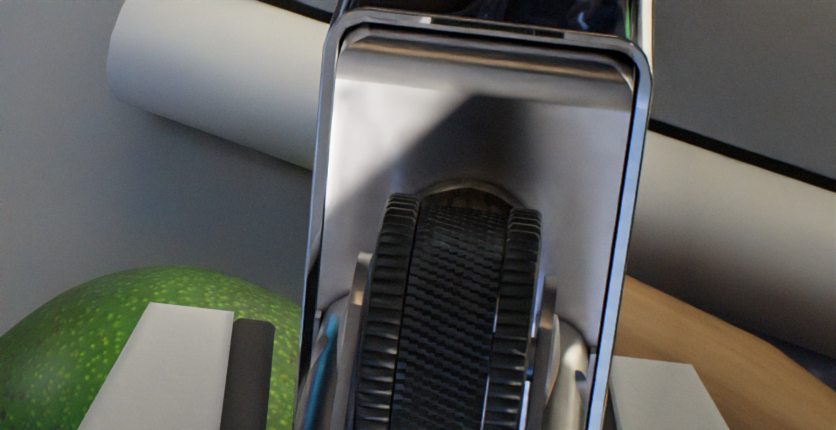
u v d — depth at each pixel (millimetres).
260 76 417
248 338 108
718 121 399
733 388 361
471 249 80
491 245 80
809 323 379
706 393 107
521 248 79
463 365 78
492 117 88
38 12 464
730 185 385
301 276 435
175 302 389
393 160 89
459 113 88
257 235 440
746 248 380
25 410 392
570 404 86
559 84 87
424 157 89
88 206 454
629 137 90
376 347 78
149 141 451
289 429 378
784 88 397
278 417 378
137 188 450
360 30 89
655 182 388
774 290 379
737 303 385
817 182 402
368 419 79
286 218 438
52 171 458
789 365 366
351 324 81
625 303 373
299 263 436
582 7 90
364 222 91
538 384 79
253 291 396
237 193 442
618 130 87
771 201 382
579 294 90
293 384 381
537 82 87
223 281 397
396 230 80
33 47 463
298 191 438
